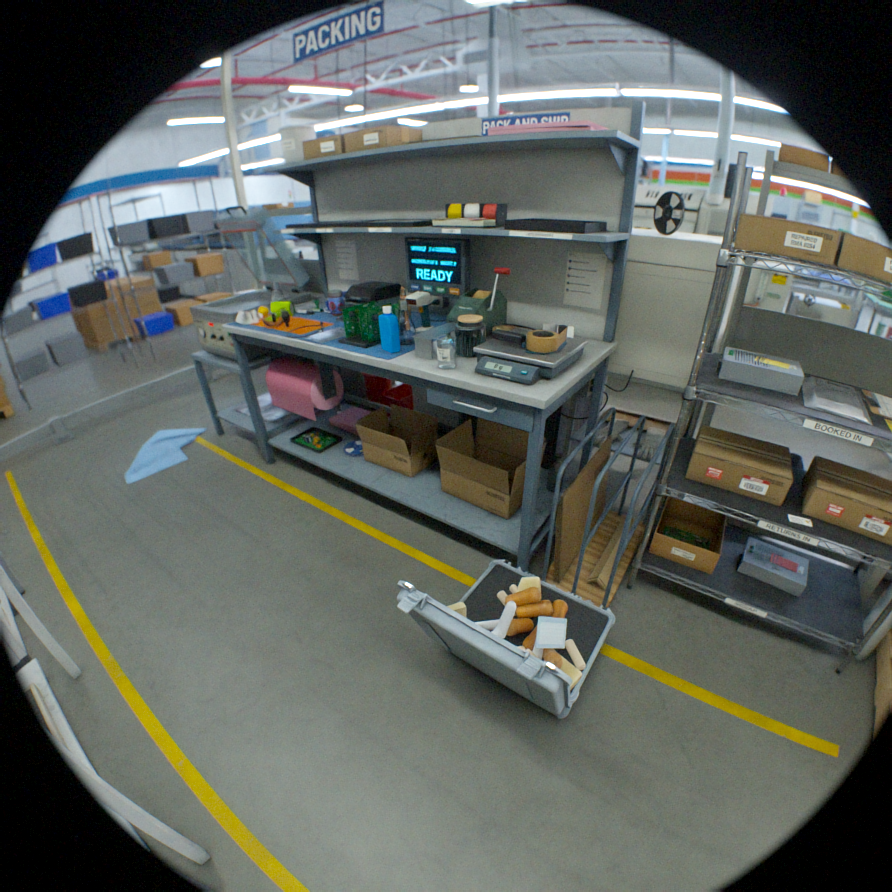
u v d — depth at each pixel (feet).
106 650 5.027
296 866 3.265
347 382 10.957
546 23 25.638
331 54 31.717
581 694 4.692
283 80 28.137
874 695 4.258
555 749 4.191
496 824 3.617
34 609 5.461
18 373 11.447
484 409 4.716
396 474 7.467
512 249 6.071
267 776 3.930
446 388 5.035
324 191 7.434
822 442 9.474
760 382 4.219
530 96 15.895
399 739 4.299
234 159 8.446
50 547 6.623
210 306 8.544
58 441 9.894
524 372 4.580
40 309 11.091
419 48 29.402
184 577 6.170
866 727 3.947
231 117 7.976
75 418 10.123
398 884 3.194
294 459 8.983
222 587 6.026
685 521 6.255
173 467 8.780
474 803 3.776
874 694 4.270
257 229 7.528
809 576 5.257
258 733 4.297
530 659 3.153
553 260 5.819
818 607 4.822
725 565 5.500
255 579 6.168
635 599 5.810
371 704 4.622
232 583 6.095
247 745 4.181
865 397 4.095
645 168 25.008
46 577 6.028
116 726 4.197
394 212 6.856
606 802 3.735
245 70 32.072
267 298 9.142
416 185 6.391
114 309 16.467
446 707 4.597
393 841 3.494
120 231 12.363
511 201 5.725
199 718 4.390
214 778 3.866
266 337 6.534
